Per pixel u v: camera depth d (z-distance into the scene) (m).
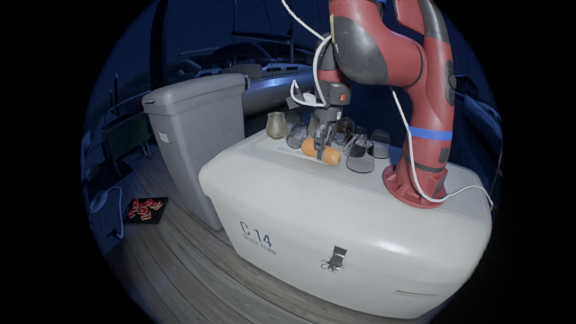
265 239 0.602
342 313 0.606
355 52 0.277
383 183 0.459
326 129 0.482
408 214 0.358
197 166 0.812
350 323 0.548
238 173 0.564
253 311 0.630
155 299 0.535
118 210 1.089
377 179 0.476
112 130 1.261
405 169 0.401
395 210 0.375
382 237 0.354
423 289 0.332
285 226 0.466
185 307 0.571
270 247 0.617
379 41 0.254
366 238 0.367
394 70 0.290
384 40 0.254
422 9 0.207
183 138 0.705
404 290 0.374
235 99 0.903
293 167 0.543
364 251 0.364
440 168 0.339
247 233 0.661
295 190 0.477
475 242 0.227
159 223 1.068
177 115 0.646
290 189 0.483
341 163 0.557
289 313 0.629
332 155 0.520
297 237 0.461
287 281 0.734
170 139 0.744
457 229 0.281
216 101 0.802
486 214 0.264
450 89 0.265
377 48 0.260
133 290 0.492
